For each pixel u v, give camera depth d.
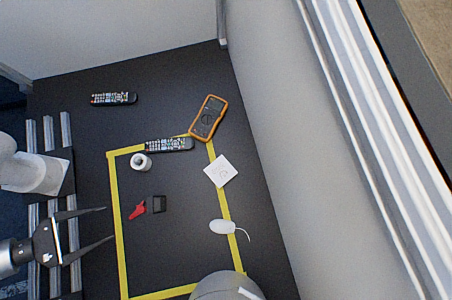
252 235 0.665
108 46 0.749
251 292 0.517
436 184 0.148
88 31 0.677
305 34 0.209
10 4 0.563
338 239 0.302
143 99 0.789
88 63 0.805
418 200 0.152
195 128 0.716
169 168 0.726
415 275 0.152
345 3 0.184
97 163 0.741
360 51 0.173
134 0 0.615
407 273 0.156
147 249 0.670
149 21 0.691
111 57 0.802
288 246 0.609
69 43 0.704
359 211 0.238
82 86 0.813
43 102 0.804
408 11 0.269
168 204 0.699
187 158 0.731
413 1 0.272
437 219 0.143
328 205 0.307
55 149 0.732
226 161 0.691
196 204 0.694
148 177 0.722
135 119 0.772
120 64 0.827
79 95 0.805
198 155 0.731
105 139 0.760
